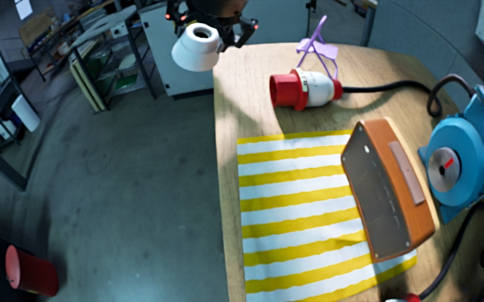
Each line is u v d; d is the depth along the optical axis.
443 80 0.178
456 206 0.136
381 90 0.317
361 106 0.314
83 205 1.172
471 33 0.150
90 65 1.447
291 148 0.275
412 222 0.120
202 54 0.320
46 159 1.478
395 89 0.340
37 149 1.593
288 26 1.161
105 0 2.222
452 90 0.320
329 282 0.173
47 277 0.719
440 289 0.114
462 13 0.147
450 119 0.151
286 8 1.049
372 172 0.180
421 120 0.287
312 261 0.190
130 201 1.180
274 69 0.385
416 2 0.326
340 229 0.206
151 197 1.189
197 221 1.088
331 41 2.163
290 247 0.203
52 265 0.863
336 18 2.744
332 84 0.286
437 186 0.161
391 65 0.398
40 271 0.682
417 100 0.320
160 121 1.550
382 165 0.160
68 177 1.323
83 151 1.468
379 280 0.159
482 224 0.129
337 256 0.188
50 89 2.461
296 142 0.280
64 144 1.557
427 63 0.405
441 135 0.169
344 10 3.129
